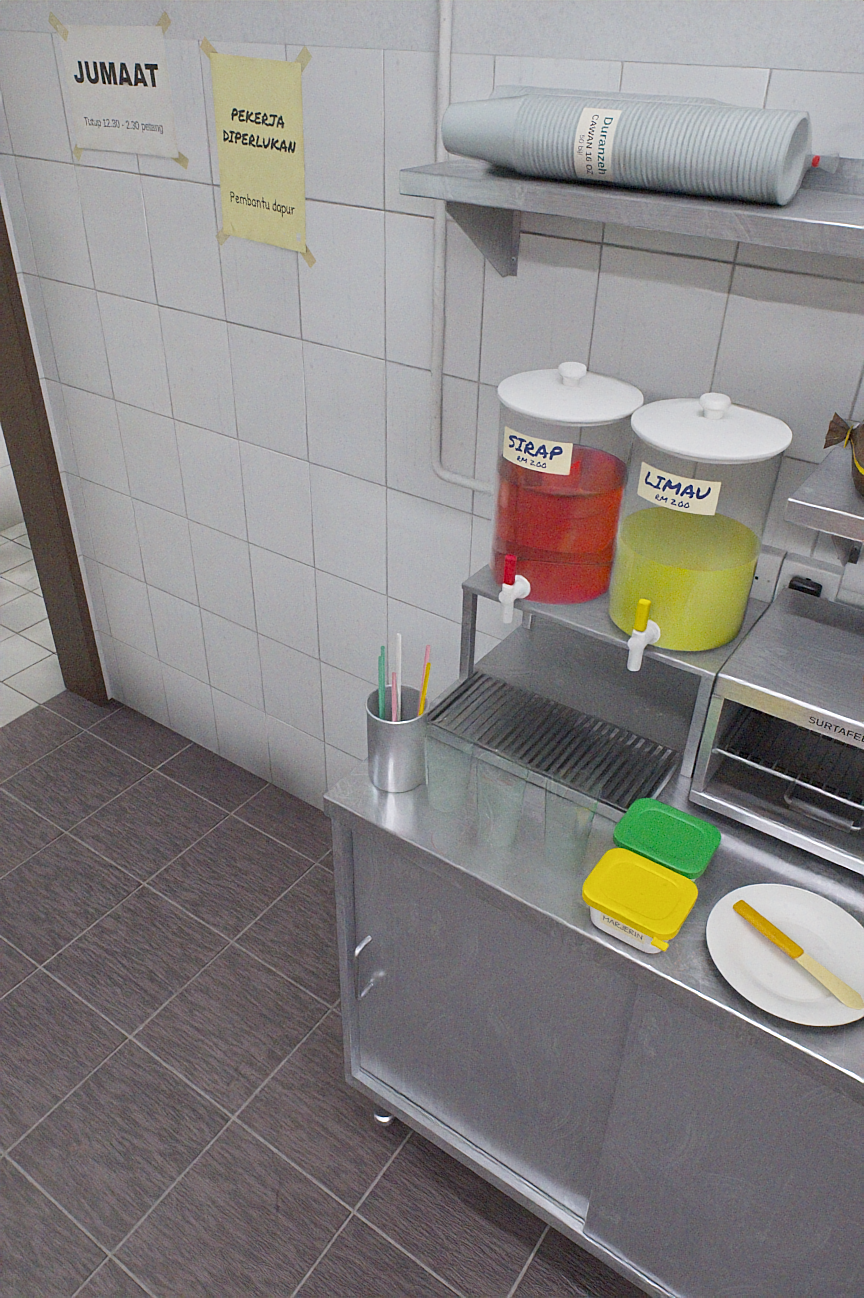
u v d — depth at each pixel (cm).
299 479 201.4
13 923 222.5
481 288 155.8
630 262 139.7
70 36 181.9
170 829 248.6
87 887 231.9
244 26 159.0
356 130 155.8
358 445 187.3
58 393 237.6
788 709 116.1
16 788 260.4
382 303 168.5
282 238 174.5
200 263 189.5
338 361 180.4
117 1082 190.3
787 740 139.5
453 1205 172.0
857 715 112.8
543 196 119.9
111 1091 188.7
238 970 212.9
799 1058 103.1
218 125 171.3
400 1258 164.6
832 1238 116.6
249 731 257.9
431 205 154.2
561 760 136.7
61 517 255.1
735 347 136.5
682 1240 135.8
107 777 264.8
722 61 121.1
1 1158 177.7
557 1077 138.6
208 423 210.1
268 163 168.8
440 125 144.8
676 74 124.9
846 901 119.4
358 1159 178.5
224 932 221.5
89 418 234.9
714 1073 115.2
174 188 184.4
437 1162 178.4
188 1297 159.0
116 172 191.4
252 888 232.6
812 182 121.1
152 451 226.3
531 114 118.6
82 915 224.8
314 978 211.5
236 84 165.1
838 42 113.3
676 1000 110.3
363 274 168.0
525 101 120.1
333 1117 185.2
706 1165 124.5
